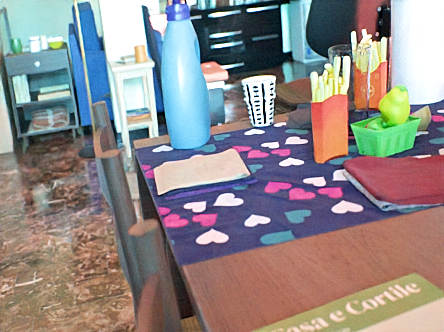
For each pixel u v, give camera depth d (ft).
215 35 20.695
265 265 2.366
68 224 9.901
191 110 3.854
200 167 3.453
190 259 2.478
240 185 3.221
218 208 2.962
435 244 2.377
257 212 2.863
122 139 14.398
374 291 2.070
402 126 3.369
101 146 3.152
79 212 10.358
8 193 11.728
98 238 9.238
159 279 1.696
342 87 3.359
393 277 2.177
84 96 15.524
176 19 3.822
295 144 3.825
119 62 12.904
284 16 23.231
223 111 14.296
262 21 21.117
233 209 2.930
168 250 4.326
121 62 12.865
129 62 13.057
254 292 2.183
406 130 3.410
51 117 15.274
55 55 14.508
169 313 1.744
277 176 3.303
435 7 4.239
